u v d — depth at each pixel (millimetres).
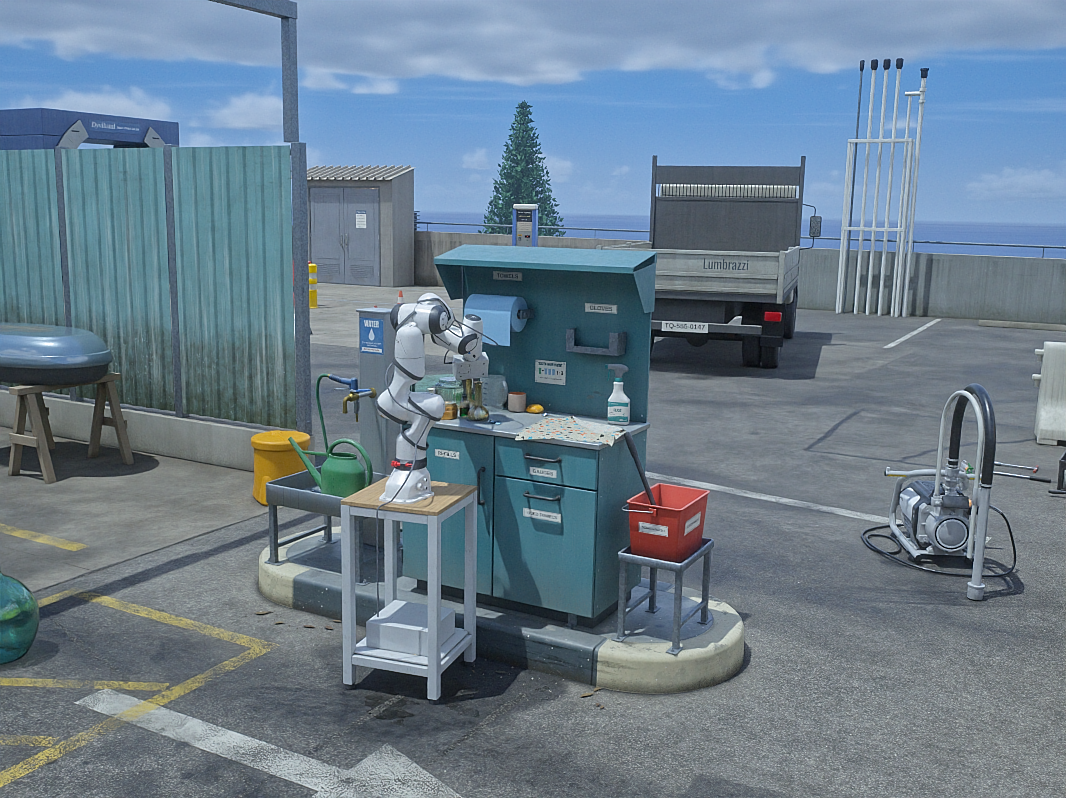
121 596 4831
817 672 4170
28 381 6776
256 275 6873
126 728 3616
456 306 19709
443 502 3810
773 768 3438
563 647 4057
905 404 10231
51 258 7825
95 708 3748
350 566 3845
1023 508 6613
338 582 4644
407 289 23655
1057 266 18351
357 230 24413
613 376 4415
